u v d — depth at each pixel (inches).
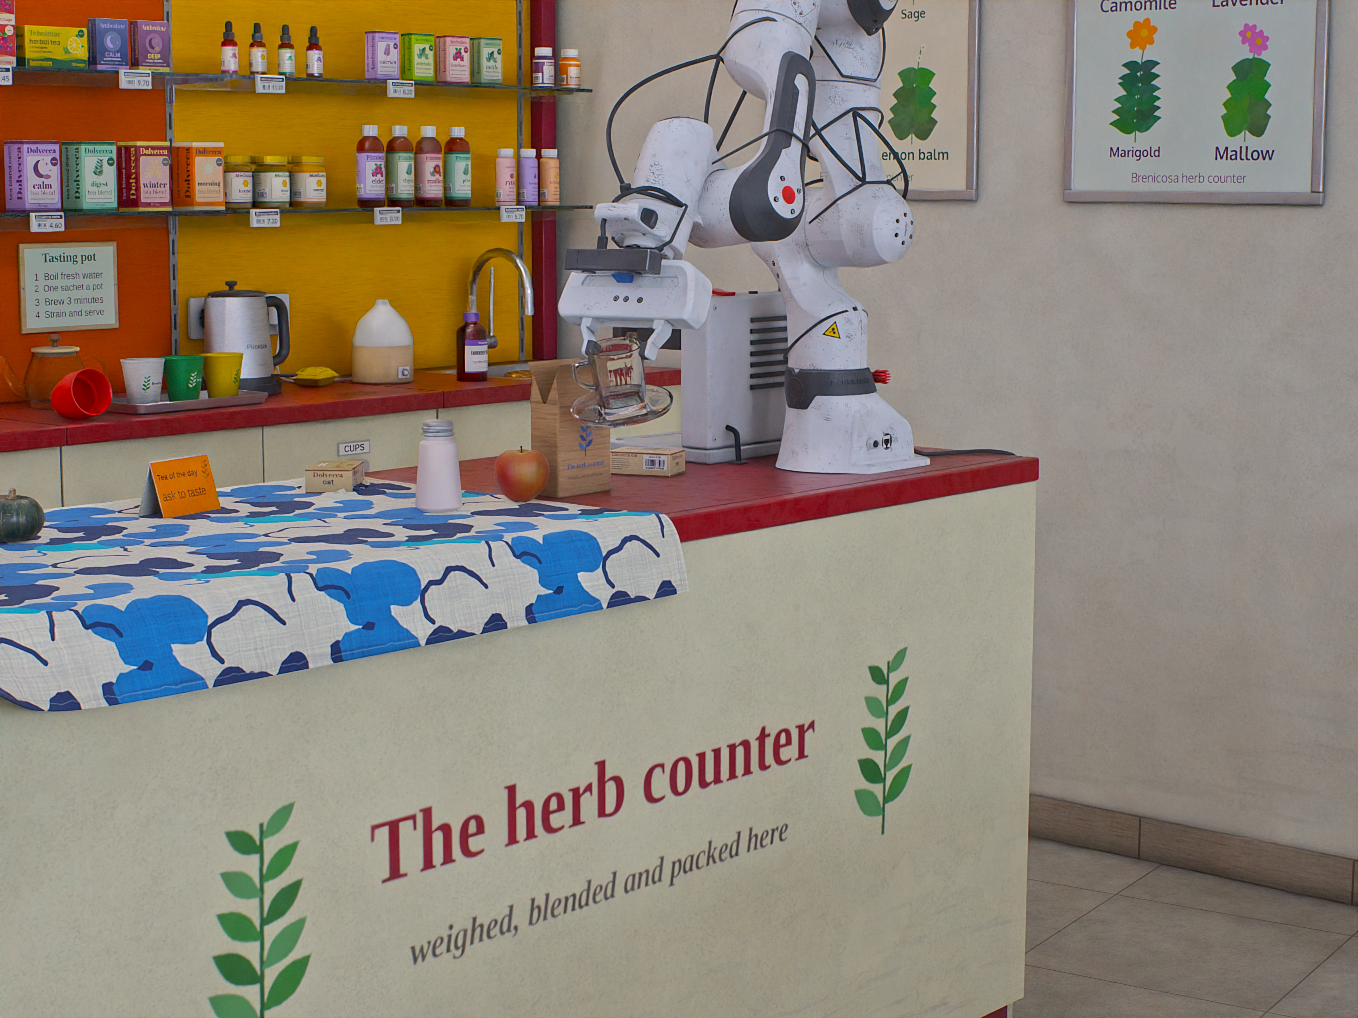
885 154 187.44
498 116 207.35
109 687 83.88
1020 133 179.30
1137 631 177.01
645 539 106.69
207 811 90.00
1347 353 163.29
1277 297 166.42
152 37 170.38
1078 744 181.59
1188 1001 147.38
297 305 192.13
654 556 106.83
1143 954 156.44
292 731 92.87
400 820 97.75
